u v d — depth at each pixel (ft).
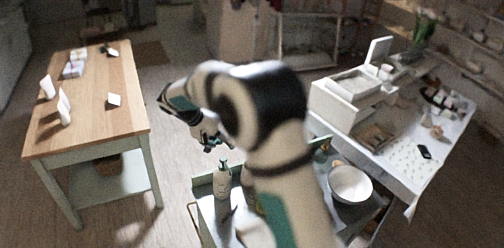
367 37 15.914
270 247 3.016
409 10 11.627
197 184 3.632
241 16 11.030
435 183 7.515
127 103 4.933
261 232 3.163
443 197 7.058
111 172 5.661
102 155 4.444
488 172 8.106
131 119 4.573
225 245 3.006
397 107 6.357
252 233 3.145
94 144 4.080
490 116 10.081
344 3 11.496
